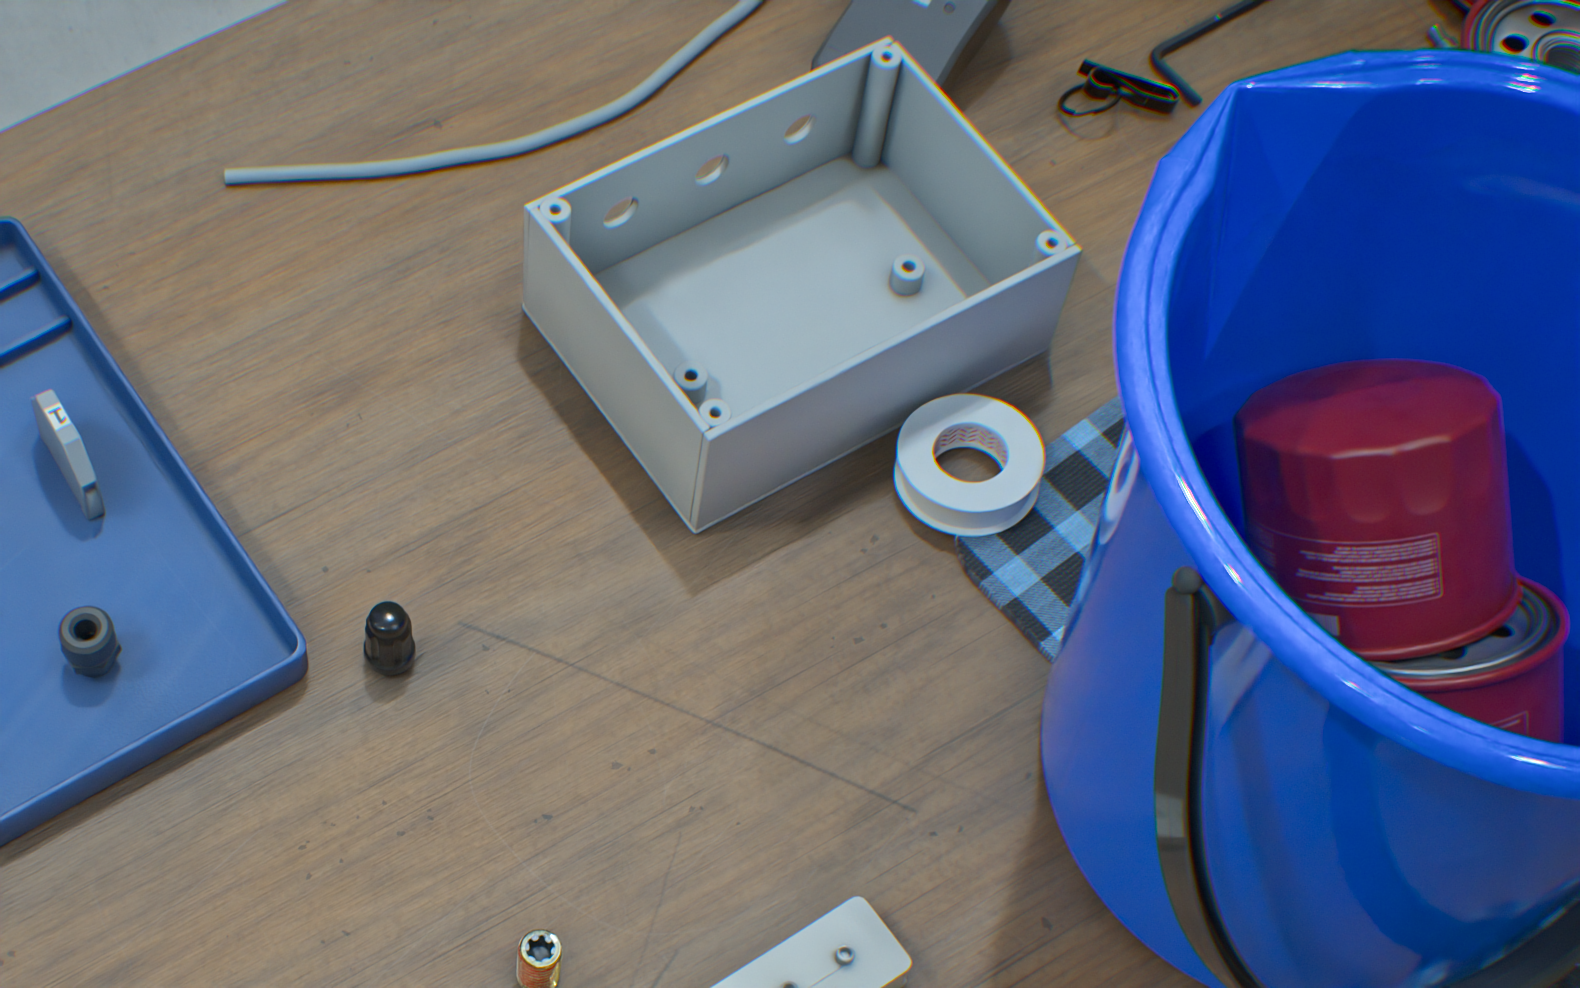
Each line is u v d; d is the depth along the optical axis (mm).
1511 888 790
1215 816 824
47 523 1012
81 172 1091
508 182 1089
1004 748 977
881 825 963
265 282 1066
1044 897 951
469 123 1102
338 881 952
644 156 1007
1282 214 826
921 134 1048
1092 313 1063
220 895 950
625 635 996
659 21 1128
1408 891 798
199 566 1003
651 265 1065
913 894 951
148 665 985
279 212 1081
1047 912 948
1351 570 854
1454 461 833
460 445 1032
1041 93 1114
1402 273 869
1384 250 858
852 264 1067
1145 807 865
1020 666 992
